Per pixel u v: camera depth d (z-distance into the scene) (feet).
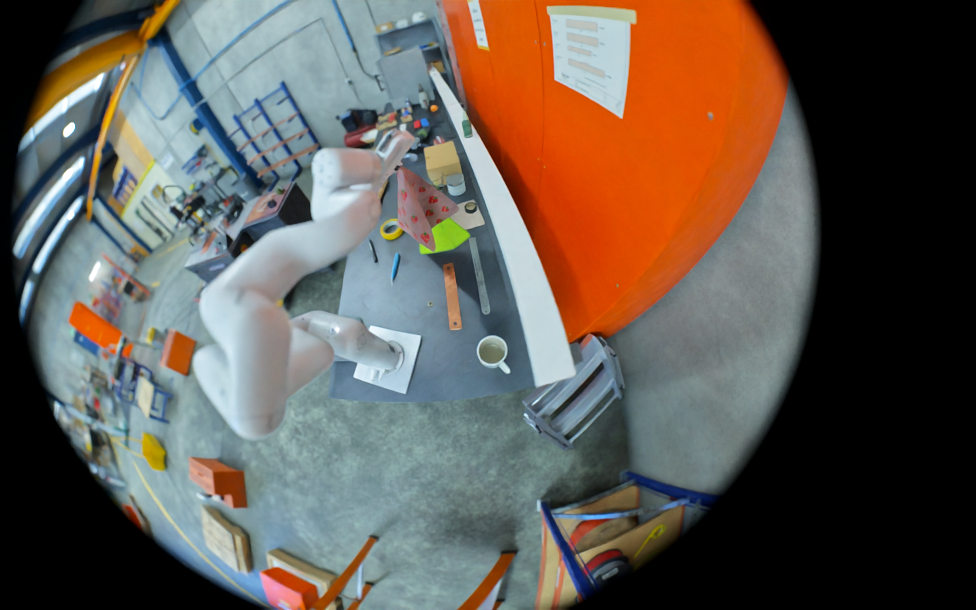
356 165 1.307
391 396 1.992
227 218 5.997
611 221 1.474
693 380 1.075
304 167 14.668
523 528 1.609
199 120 10.394
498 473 2.700
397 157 1.696
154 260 18.417
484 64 3.714
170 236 19.587
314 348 1.241
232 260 5.245
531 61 1.967
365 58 9.852
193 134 11.289
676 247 0.930
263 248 0.884
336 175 1.199
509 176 4.611
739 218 0.696
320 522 2.245
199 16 5.590
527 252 1.479
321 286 7.146
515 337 2.045
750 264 0.553
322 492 2.888
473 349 2.104
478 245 2.916
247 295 0.695
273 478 3.104
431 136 5.312
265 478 3.079
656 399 1.695
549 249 3.129
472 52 4.182
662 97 0.628
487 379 1.865
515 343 2.006
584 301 2.140
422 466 3.170
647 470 1.122
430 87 6.798
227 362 0.692
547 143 2.369
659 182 0.858
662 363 1.785
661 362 1.813
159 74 7.048
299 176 13.893
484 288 2.506
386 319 2.610
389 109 7.879
